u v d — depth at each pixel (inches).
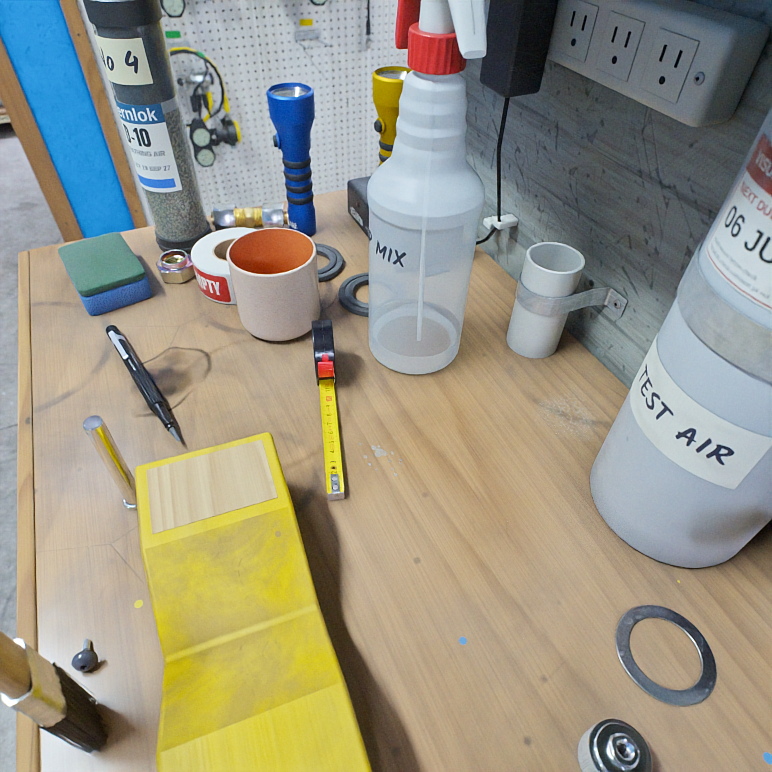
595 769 11.00
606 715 12.34
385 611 13.86
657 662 13.14
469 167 15.77
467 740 11.95
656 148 15.85
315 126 81.46
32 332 20.98
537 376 19.83
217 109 71.37
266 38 71.21
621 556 15.02
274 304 19.25
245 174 81.89
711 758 11.81
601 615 13.89
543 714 12.33
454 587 14.33
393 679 12.77
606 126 17.26
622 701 12.54
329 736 9.86
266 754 9.65
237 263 20.40
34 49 62.20
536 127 20.17
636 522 14.50
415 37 13.17
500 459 17.22
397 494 16.26
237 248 20.10
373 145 87.31
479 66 22.19
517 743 11.93
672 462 12.70
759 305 9.70
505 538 15.33
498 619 13.77
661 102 13.79
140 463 16.86
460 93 13.99
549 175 20.27
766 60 12.59
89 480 16.40
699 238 15.42
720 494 12.41
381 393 19.10
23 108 64.82
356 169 88.86
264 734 9.86
